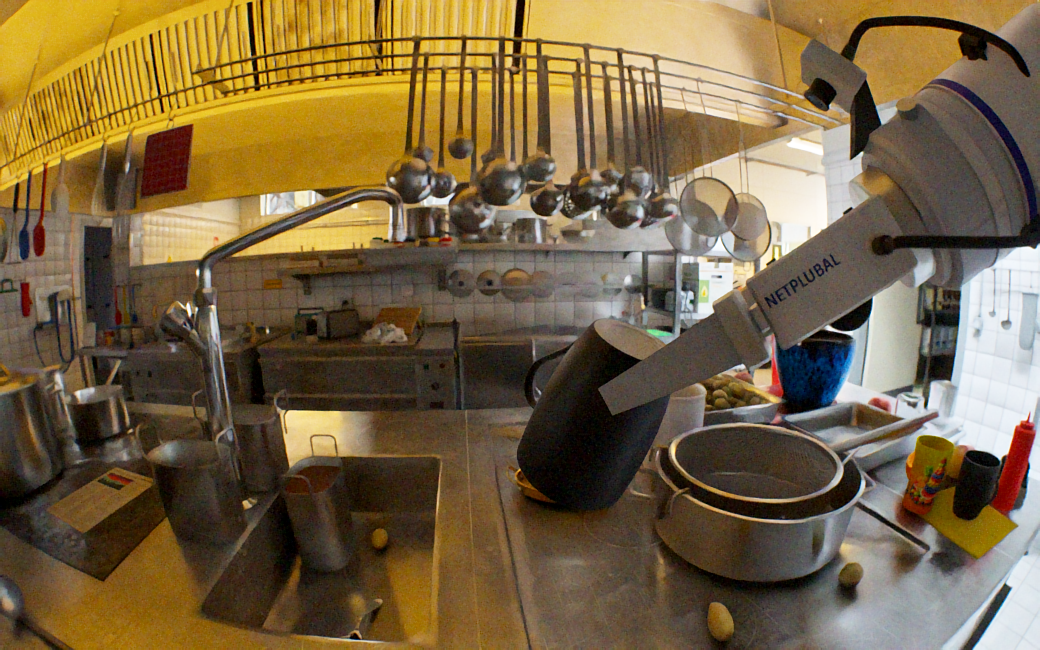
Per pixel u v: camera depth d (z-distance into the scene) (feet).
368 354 7.794
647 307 10.194
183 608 1.044
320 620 1.680
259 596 1.603
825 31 3.883
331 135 9.234
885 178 0.466
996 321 4.827
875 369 9.149
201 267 1.731
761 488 2.076
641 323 10.387
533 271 10.329
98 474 1.764
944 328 9.813
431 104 7.920
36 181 4.718
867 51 3.308
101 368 14.332
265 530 1.867
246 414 2.367
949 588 0.913
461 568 1.658
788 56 4.436
